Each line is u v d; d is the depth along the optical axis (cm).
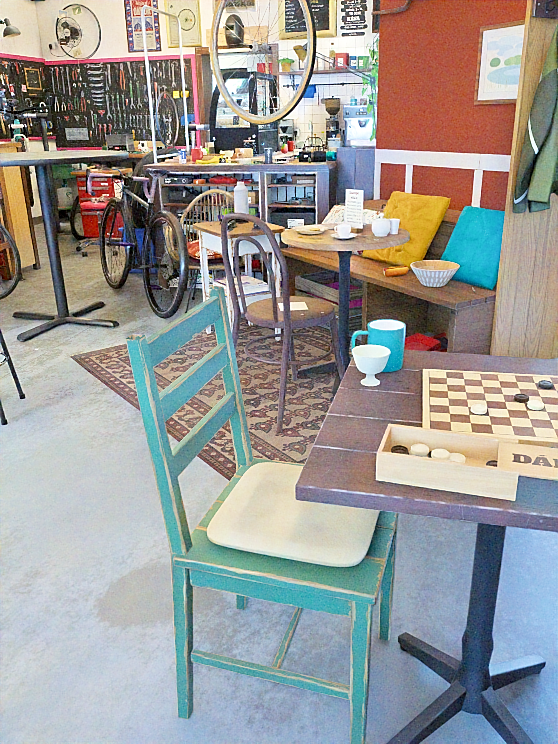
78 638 167.5
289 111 297.8
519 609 174.0
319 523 130.1
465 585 183.3
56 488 236.4
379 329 134.3
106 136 820.5
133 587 185.4
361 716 127.4
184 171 471.4
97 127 851.5
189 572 129.1
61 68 830.8
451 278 341.8
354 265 380.2
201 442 135.2
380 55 434.3
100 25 804.2
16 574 191.8
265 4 748.6
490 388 125.4
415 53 406.6
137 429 280.2
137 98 824.0
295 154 494.6
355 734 129.8
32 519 218.2
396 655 160.0
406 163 433.4
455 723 141.9
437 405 118.6
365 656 121.2
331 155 473.6
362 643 120.2
